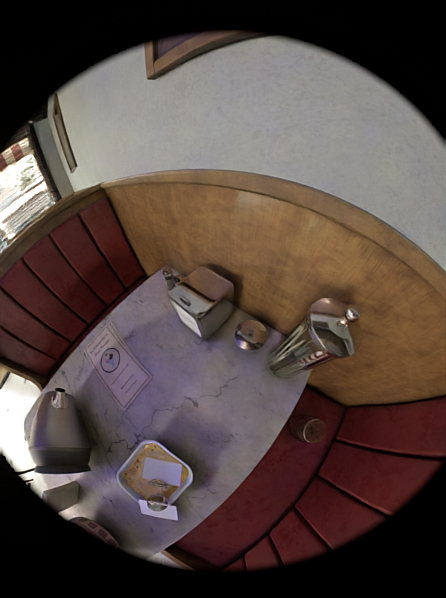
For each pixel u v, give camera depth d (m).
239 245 0.307
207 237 0.348
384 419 0.254
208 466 0.226
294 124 0.103
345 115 0.060
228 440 0.269
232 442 0.265
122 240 0.709
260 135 0.137
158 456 0.218
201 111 0.133
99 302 0.737
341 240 0.170
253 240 0.276
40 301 0.409
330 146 0.102
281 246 0.247
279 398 0.327
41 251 0.349
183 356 0.395
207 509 0.149
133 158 0.286
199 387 0.347
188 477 0.191
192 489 0.184
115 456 0.207
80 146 0.346
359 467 0.196
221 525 0.196
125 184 0.353
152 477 0.171
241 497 0.291
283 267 0.276
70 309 0.586
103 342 0.400
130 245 0.785
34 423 0.107
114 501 0.116
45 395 0.180
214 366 0.381
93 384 0.318
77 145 0.350
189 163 0.233
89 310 0.692
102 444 0.219
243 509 0.252
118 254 0.728
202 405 0.320
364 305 0.204
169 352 0.400
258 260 0.304
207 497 0.172
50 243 0.375
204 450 0.252
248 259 0.320
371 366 0.267
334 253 0.191
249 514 0.233
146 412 0.297
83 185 0.706
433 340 0.115
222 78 0.074
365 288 0.186
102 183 0.442
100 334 0.415
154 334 0.431
